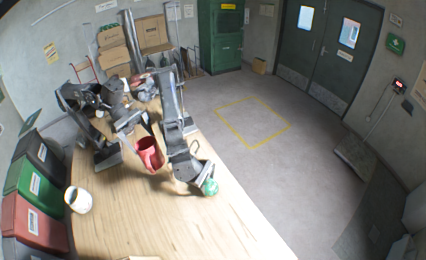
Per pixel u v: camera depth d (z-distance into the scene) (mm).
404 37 614
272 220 1235
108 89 360
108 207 521
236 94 2781
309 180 1510
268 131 2094
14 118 846
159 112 995
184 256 413
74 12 1410
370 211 1042
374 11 914
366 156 1553
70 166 1579
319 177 1522
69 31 1573
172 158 408
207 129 2134
